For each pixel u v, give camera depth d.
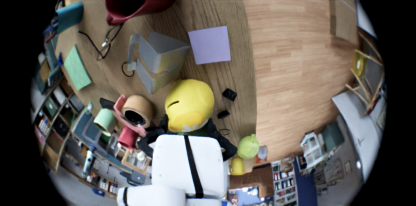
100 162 1.584
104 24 0.156
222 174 0.123
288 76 1.042
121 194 0.054
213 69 0.247
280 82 1.103
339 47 0.631
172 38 0.200
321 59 0.823
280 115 1.470
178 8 0.161
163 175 0.104
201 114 0.206
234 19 0.173
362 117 0.524
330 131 1.530
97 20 0.142
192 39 0.196
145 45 0.154
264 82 1.122
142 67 0.179
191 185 0.099
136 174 2.072
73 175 0.571
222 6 0.158
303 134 1.929
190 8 0.162
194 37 0.194
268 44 0.852
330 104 1.280
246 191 2.945
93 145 1.072
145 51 0.158
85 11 0.106
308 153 1.727
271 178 2.734
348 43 0.519
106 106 0.289
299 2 0.512
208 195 0.089
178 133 0.321
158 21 0.176
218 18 0.174
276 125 1.639
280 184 2.644
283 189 2.444
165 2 0.123
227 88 0.276
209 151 0.153
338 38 0.566
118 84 0.282
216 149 0.160
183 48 0.187
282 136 1.907
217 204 0.080
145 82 0.186
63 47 0.145
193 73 0.255
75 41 0.155
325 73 0.924
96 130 1.463
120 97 0.295
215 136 0.197
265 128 1.691
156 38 0.198
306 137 1.821
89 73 0.249
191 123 0.205
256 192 2.614
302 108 1.362
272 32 0.773
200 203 0.073
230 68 0.243
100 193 0.997
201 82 0.243
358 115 0.615
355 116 0.660
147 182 2.839
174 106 0.208
